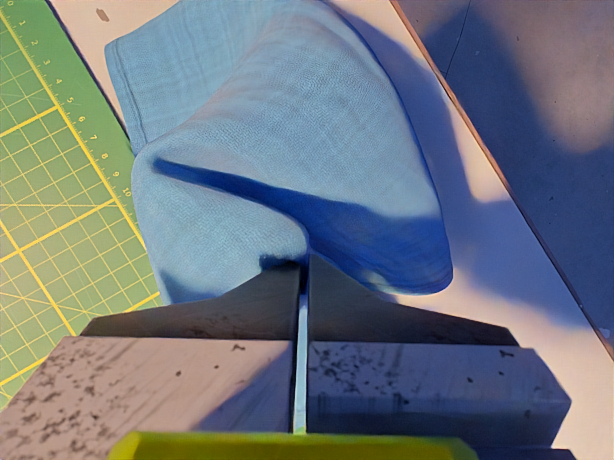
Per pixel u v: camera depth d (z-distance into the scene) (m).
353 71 0.138
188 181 0.119
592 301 1.080
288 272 0.104
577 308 0.228
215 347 0.063
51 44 0.185
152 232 0.124
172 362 0.060
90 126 0.188
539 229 1.053
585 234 1.072
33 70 0.184
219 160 0.128
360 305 0.082
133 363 0.059
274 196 0.141
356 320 0.074
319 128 0.131
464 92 1.015
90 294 0.190
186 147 0.121
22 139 0.184
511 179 1.039
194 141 0.120
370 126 0.139
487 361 0.062
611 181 1.077
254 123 0.123
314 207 0.143
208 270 0.117
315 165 0.134
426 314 0.078
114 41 0.185
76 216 0.188
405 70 0.210
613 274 1.086
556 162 1.054
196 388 0.055
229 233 0.113
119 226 0.191
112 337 0.064
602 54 1.063
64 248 0.188
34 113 0.185
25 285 0.186
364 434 0.058
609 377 0.232
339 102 0.134
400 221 0.157
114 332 0.069
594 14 1.057
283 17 0.150
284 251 0.108
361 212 0.150
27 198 0.185
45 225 0.187
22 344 0.187
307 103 0.130
